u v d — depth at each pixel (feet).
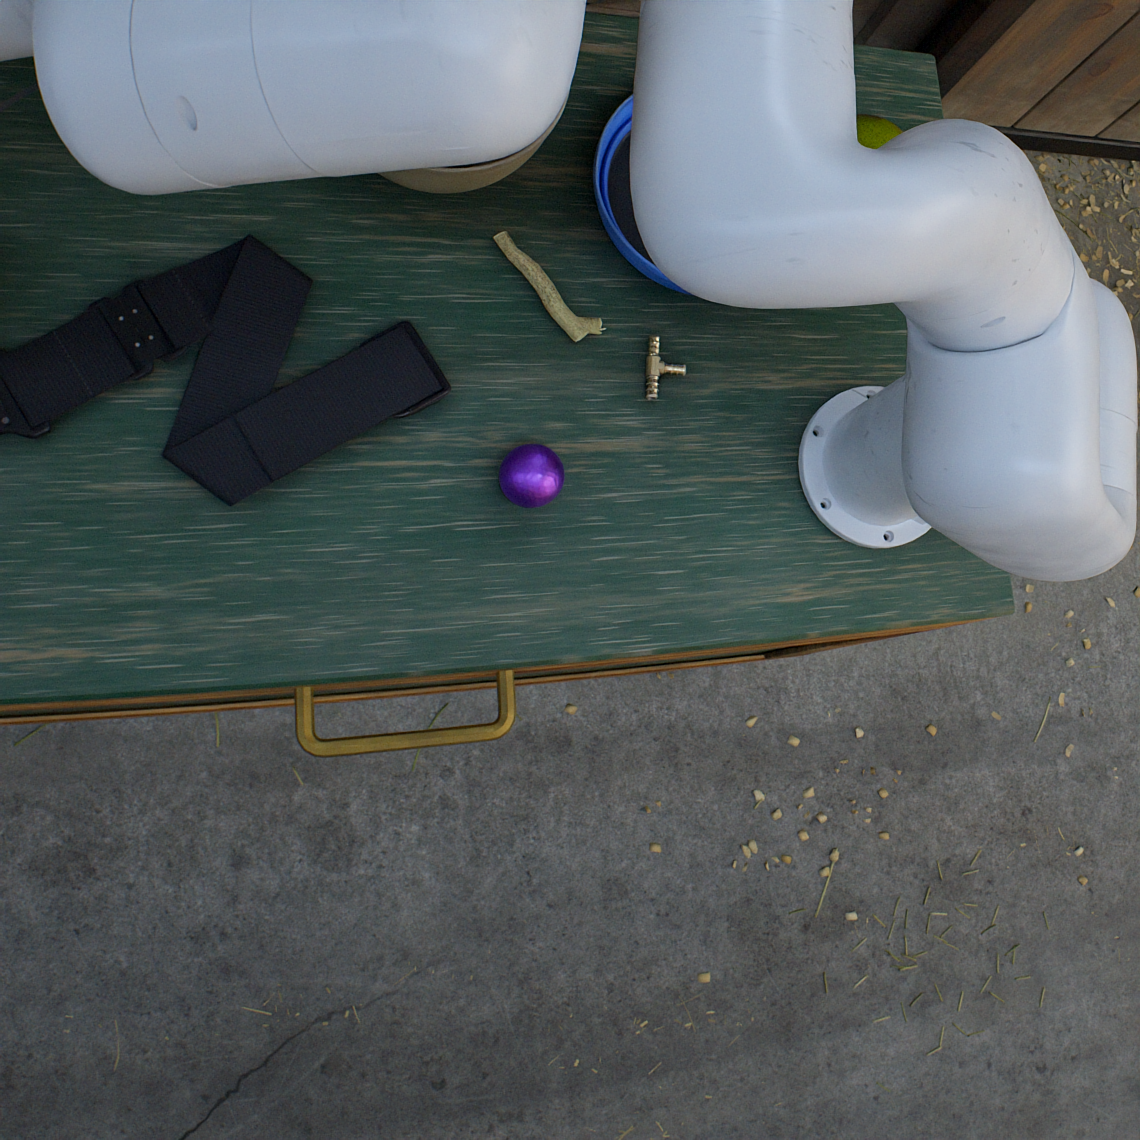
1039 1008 4.514
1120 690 5.157
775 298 1.343
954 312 1.622
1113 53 4.943
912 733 4.663
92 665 2.078
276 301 2.408
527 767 3.982
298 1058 3.364
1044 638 5.071
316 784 3.660
